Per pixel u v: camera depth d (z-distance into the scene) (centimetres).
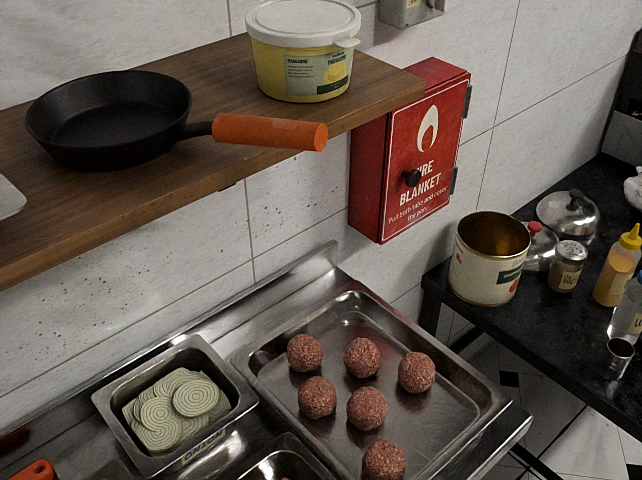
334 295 99.2
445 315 164.3
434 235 136.1
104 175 50.2
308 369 90.2
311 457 74.3
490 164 137.3
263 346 91.5
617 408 113.4
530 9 115.9
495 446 82.3
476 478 80.4
